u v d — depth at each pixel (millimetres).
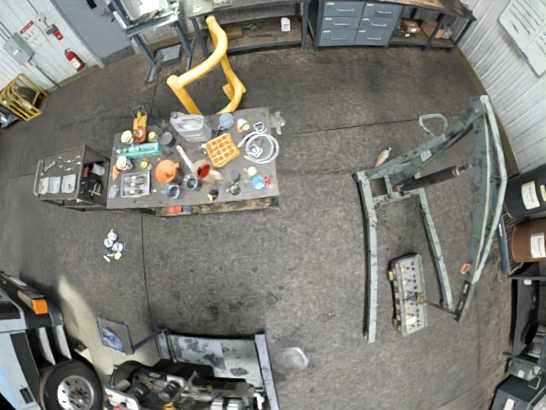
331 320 1627
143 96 2668
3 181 2181
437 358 1270
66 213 2019
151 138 1412
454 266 1709
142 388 566
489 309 1391
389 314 1598
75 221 1984
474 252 833
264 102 2534
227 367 1331
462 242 1802
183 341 1423
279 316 1665
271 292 1762
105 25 2318
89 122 2564
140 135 1435
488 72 2305
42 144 2471
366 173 1933
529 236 1290
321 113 2457
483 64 2366
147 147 1342
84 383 818
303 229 1988
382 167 1704
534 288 1129
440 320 1480
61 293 1555
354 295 1714
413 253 1728
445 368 1176
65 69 2688
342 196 2095
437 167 2162
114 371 675
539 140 1520
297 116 2450
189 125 1242
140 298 1686
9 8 1013
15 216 1917
